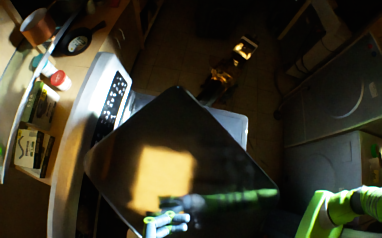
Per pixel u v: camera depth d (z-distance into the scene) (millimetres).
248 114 1846
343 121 1005
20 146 561
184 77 1845
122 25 1140
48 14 477
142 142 348
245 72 2022
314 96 1384
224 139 383
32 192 822
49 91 684
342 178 923
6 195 547
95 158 318
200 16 1703
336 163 1016
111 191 305
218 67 1426
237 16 1658
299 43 1816
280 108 1957
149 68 1805
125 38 1278
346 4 3650
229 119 778
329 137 1186
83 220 376
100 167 315
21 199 688
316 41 1489
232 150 378
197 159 358
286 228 970
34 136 597
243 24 2328
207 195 338
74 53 839
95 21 986
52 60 795
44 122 668
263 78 2049
